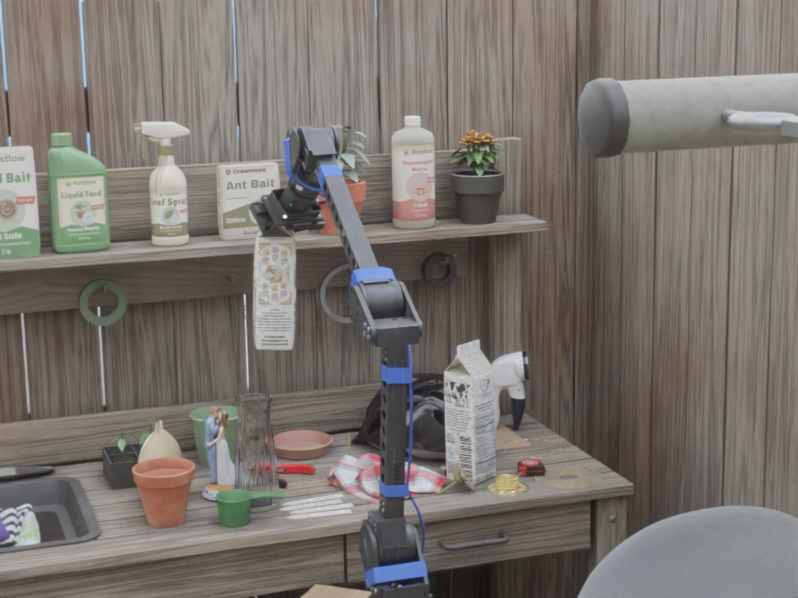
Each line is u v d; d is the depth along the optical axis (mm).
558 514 2841
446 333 3328
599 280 3381
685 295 3024
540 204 3343
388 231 3047
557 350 3428
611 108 897
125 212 2983
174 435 3104
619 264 3282
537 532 2833
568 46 3292
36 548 2581
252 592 2671
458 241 3230
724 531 2105
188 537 2624
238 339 3176
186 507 2692
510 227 3109
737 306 2843
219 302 3147
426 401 2988
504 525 2807
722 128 925
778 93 935
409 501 2785
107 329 3082
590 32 3302
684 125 915
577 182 3362
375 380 3296
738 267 2828
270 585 2680
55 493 2922
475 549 2797
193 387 3165
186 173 3007
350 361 3268
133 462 2875
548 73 3289
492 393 2871
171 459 2732
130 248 2902
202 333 3148
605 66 3267
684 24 2940
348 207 2549
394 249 3186
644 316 3193
